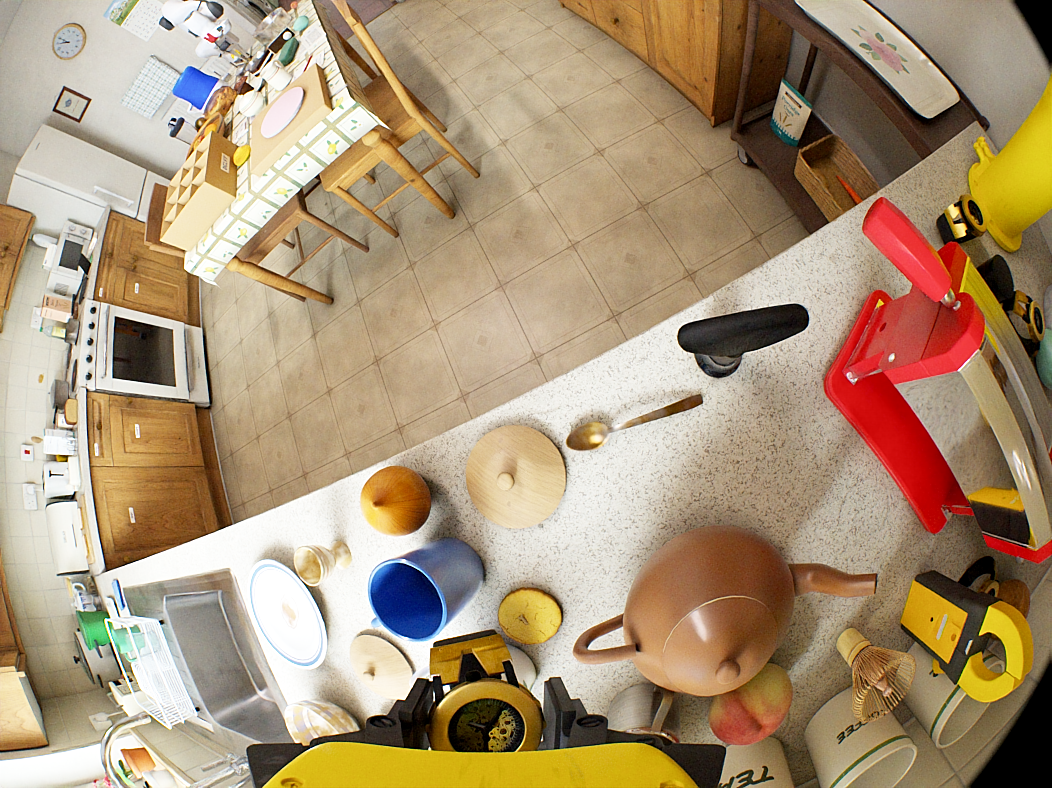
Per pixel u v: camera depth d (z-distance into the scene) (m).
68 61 1.138
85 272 1.603
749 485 0.262
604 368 0.337
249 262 1.318
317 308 1.802
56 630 0.901
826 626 0.190
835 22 0.323
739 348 0.212
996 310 0.068
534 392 0.364
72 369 1.479
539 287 1.327
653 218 1.173
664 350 0.315
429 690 0.122
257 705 0.664
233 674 0.704
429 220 1.582
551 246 1.327
